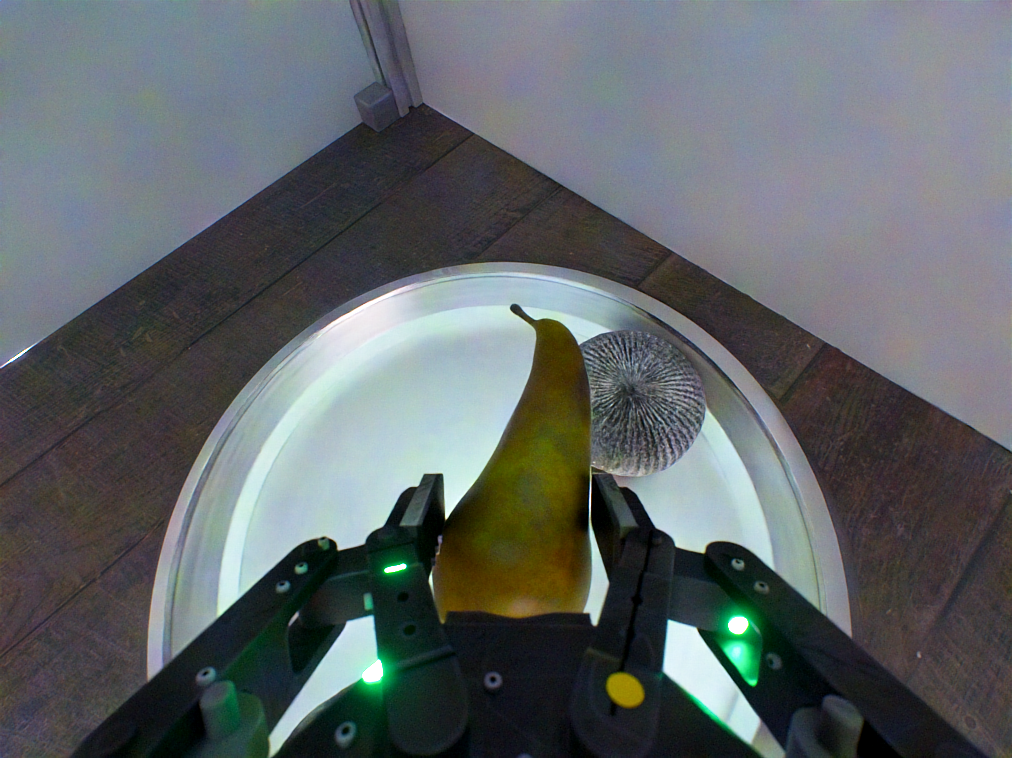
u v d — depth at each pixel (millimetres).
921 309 226
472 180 378
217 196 375
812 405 266
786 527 219
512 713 68
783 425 226
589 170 330
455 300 307
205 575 242
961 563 224
